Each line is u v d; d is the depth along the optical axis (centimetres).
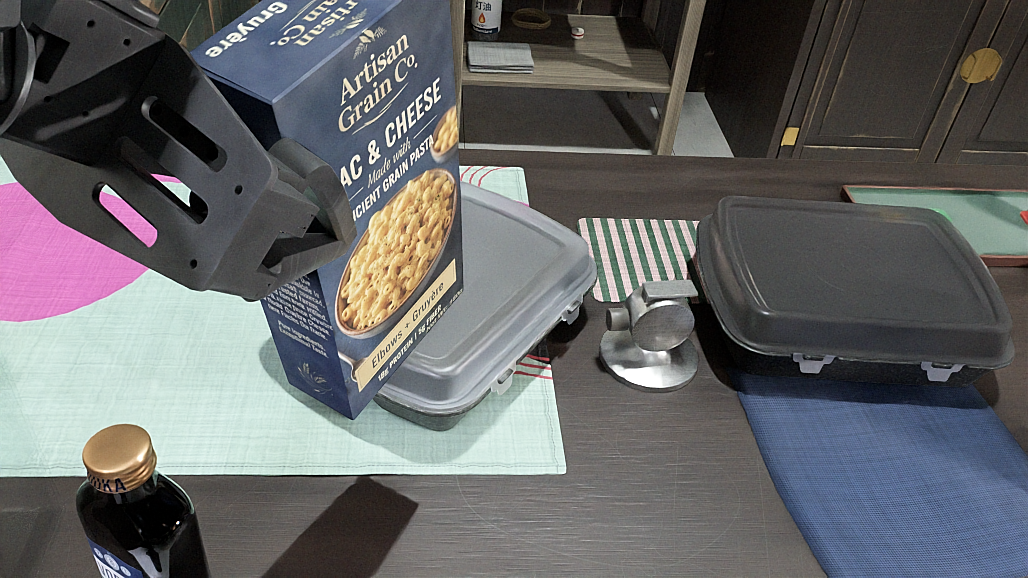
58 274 73.3
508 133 252.7
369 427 63.1
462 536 57.0
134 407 63.0
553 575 55.3
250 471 59.5
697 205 89.1
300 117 30.7
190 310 71.2
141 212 25.6
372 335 42.8
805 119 221.0
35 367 65.3
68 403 62.9
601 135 255.9
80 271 73.8
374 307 41.6
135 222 79.6
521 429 64.2
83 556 54.0
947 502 62.2
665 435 65.0
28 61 23.3
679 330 67.9
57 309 70.2
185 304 71.6
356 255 38.0
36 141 24.9
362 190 36.2
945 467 64.7
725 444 64.8
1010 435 67.7
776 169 95.7
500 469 61.2
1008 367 73.8
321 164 28.6
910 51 211.1
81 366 65.7
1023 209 92.1
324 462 60.4
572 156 94.6
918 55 212.0
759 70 234.0
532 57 234.5
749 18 242.2
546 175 91.3
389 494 59.1
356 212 36.5
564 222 85.0
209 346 68.3
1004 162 233.3
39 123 24.7
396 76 34.8
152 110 28.2
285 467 59.9
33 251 75.1
